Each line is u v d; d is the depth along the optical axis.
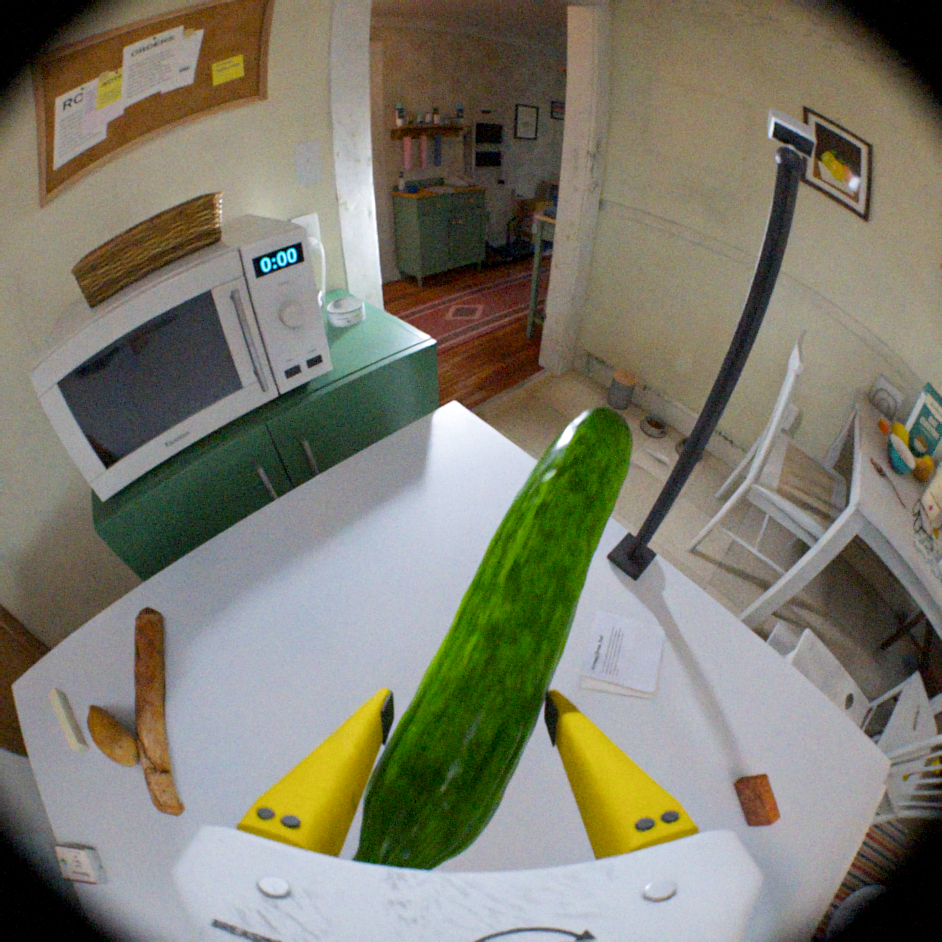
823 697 0.365
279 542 0.587
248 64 0.427
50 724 0.244
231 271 0.472
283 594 0.526
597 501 0.195
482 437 0.756
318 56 0.529
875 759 0.209
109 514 0.483
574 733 0.103
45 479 0.616
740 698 0.406
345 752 0.089
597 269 1.809
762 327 1.307
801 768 0.290
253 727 0.387
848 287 0.883
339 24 0.460
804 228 0.918
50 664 0.337
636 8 0.639
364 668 0.461
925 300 0.537
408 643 0.489
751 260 1.184
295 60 0.503
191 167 0.552
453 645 0.148
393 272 3.110
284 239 0.500
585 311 2.008
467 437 0.756
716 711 0.400
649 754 0.373
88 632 0.417
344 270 1.014
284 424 0.663
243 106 0.521
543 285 3.121
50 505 0.652
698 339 1.589
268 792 0.062
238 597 0.515
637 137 1.224
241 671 0.438
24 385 0.469
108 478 0.472
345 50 0.544
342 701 0.428
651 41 0.779
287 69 0.513
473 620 0.153
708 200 1.186
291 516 0.622
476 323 2.594
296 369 0.650
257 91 0.508
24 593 0.595
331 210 0.881
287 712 0.409
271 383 0.633
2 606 0.487
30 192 0.205
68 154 0.235
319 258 0.948
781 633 0.903
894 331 0.765
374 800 0.104
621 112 1.185
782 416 0.892
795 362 0.835
